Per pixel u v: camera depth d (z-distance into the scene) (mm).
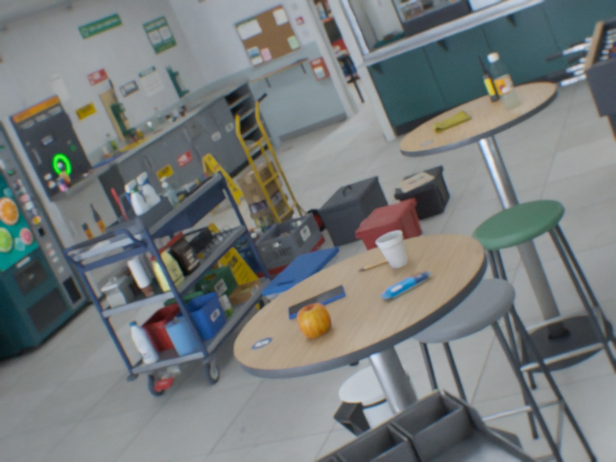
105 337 7038
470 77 8989
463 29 8539
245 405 4727
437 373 4161
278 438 4216
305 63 11881
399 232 2367
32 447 5434
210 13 12048
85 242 4920
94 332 7312
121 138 10463
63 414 5766
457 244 2332
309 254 4941
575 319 4028
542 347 3904
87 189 8354
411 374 4264
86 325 7628
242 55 12131
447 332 2628
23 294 7448
